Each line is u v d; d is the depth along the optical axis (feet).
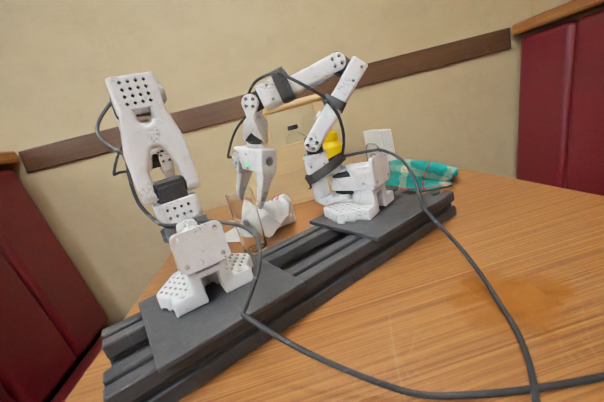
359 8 3.046
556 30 2.843
